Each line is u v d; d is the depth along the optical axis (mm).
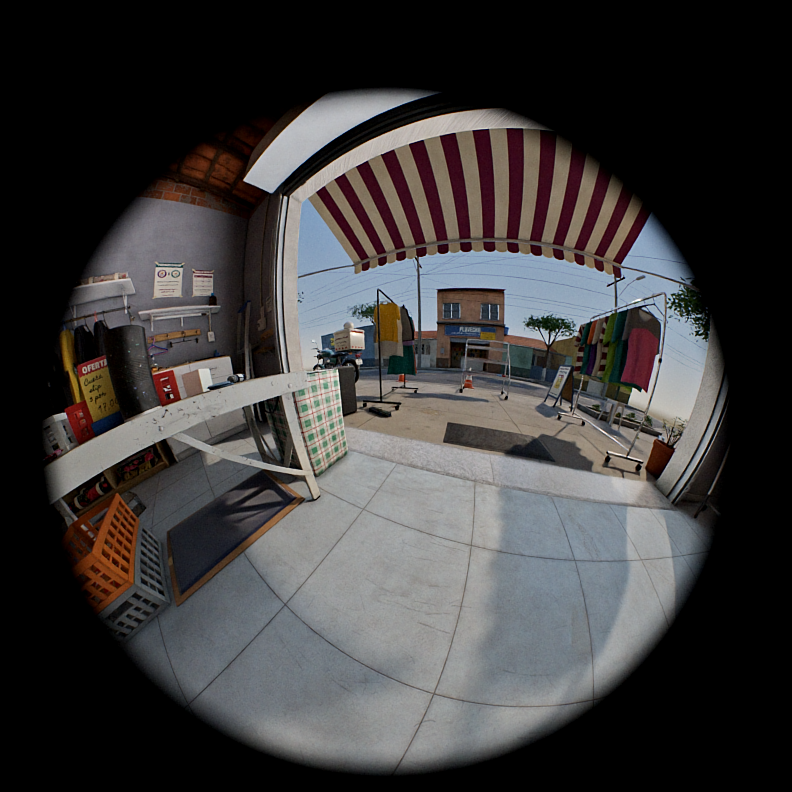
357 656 169
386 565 409
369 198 752
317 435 755
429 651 176
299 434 538
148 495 400
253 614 205
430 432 1291
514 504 569
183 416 189
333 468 883
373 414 1740
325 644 186
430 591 325
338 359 3691
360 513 605
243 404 319
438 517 572
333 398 814
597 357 795
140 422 105
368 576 375
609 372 658
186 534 330
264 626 187
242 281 1105
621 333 420
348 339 3021
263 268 924
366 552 451
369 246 1445
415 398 2407
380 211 916
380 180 533
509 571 326
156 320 464
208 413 241
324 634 210
